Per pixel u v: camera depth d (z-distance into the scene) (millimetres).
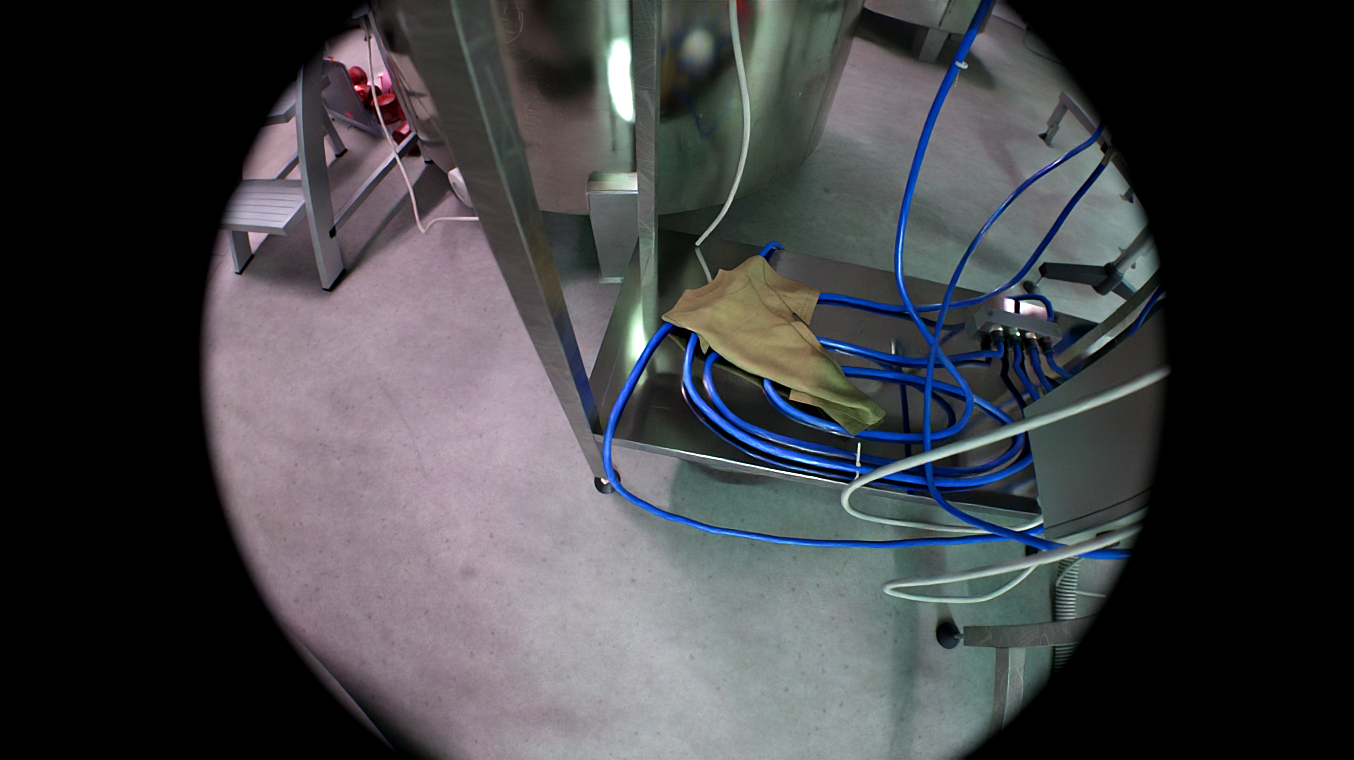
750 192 1054
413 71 781
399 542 766
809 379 615
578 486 849
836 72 952
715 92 775
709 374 621
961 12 1835
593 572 770
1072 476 374
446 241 1170
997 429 308
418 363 966
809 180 1410
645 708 662
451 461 856
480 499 822
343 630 672
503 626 710
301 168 885
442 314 1041
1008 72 2218
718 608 752
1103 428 347
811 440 590
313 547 740
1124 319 687
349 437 862
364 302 1046
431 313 1041
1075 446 379
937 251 1278
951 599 500
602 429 579
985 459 589
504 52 674
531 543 788
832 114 1662
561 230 1214
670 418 593
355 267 1105
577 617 729
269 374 921
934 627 746
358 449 851
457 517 800
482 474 848
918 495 557
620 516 825
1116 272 1062
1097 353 709
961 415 624
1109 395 240
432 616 706
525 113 772
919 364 661
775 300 702
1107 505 322
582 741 628
